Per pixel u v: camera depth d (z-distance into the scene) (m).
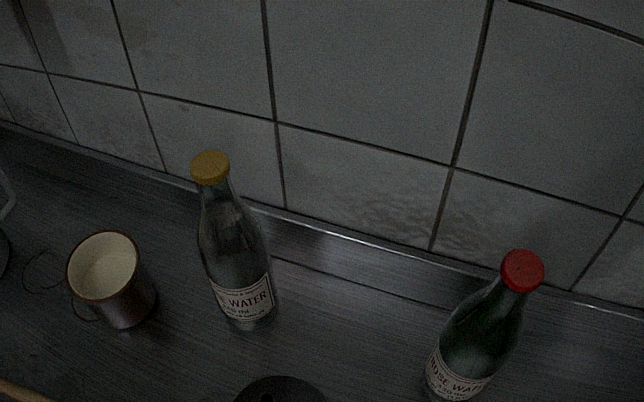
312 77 0.349
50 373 0.434
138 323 0.481
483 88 0.302
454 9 0.267
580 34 0.244
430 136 0.350
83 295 0.451
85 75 0.445
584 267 0.391
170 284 0.514
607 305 0.400
